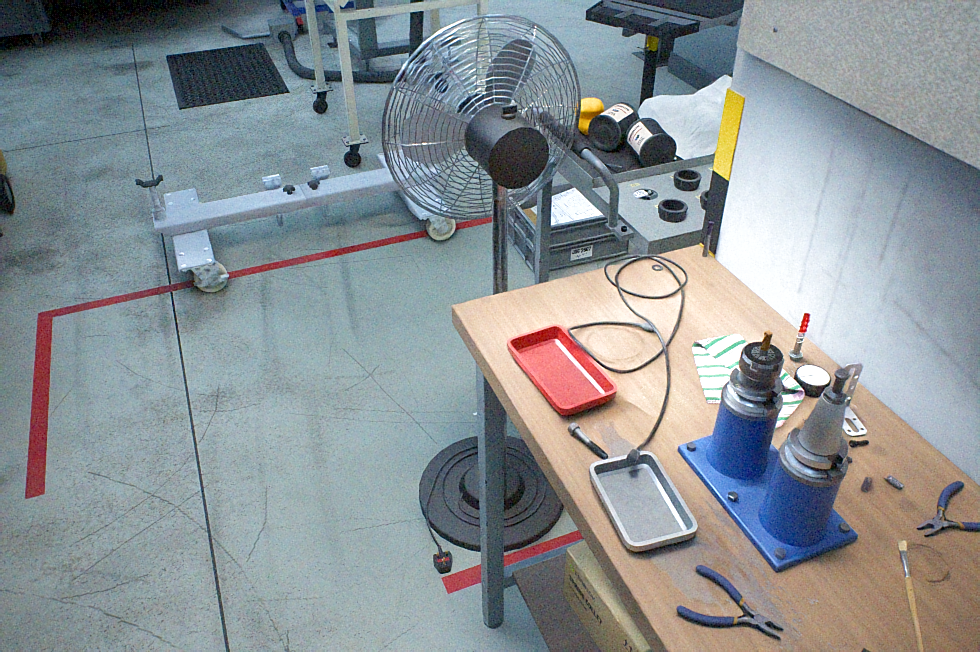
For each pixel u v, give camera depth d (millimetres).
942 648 854
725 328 1296
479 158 1454
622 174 1812
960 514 995
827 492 894
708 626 878
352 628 1870
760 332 1287
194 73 4718
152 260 3136
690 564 941
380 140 3984
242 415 2440
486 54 3670
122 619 1896
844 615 886
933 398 1076
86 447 2341
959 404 1038
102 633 1867
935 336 1048
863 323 1163
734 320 1313
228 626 1878
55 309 2884
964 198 959
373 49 4605
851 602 899
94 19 5611
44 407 2477
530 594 1723
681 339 1275
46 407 2477
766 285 1351
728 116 1334
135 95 4489
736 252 1407
